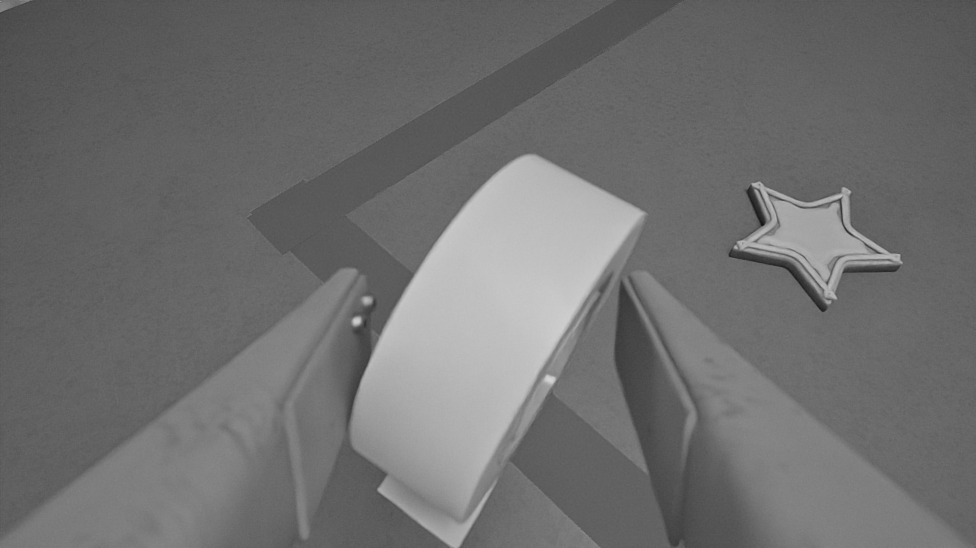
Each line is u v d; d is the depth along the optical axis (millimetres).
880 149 367
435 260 79
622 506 246
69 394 277
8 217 340
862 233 328
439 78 410
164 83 409
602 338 292
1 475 255
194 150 370
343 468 256
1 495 251
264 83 408
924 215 336
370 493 250
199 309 303
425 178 355
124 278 315
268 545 61
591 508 246
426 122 383
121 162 365
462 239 80
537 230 81
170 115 390
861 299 304
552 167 95
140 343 292
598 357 286
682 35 437
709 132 376
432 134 377
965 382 277
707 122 382
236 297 307
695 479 64
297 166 362
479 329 77
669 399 70
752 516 51
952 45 427
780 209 327
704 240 326
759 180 352
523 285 78
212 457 56
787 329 294
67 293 309
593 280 78
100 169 361
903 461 256
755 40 433
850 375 279
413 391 79
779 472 53
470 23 448
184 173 359
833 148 367
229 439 58
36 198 348
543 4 462
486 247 80
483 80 408
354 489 251
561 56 423
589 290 78
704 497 61
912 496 248
